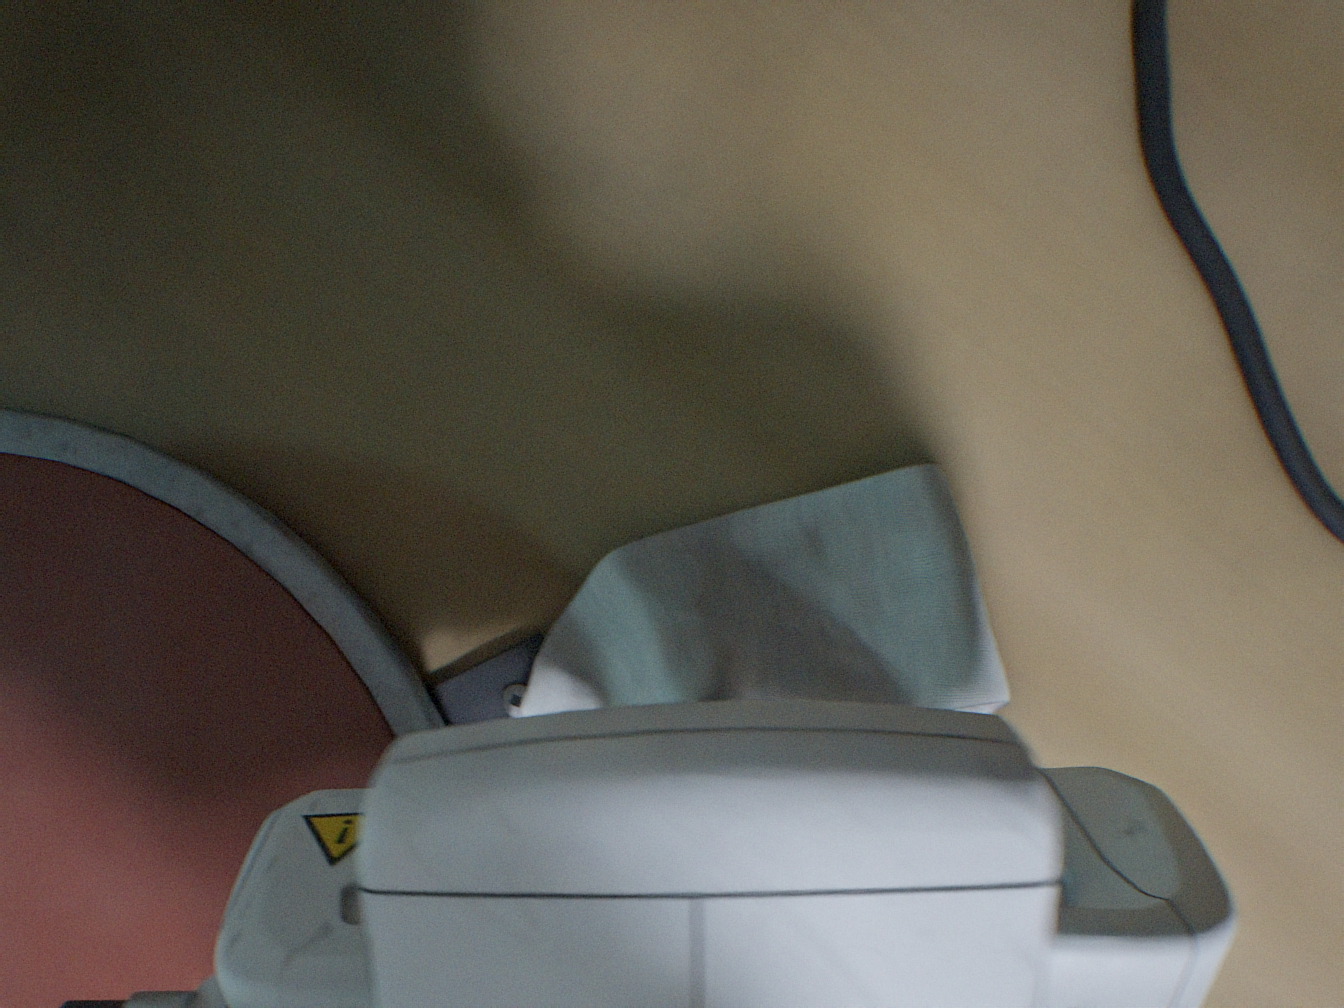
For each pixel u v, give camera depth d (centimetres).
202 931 28.0
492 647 27.7
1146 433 24.4
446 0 24.0
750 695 26.1
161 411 27.3
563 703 27.2
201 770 26.9
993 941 8.2
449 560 27.3
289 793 26.7
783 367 25.1
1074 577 25.4
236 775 26.8
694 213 24.5
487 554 27.1
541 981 8.6
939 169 23.6
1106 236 23.5
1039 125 23.2
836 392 25.1
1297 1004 27.3
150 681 26.4
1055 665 26.0
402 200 25.2
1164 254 23.5
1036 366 24.4
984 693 25.3
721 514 25.7
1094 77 22.8
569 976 8.6
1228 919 15.4
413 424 26.5
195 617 25.8
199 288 26.4
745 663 25.4
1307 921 26.8
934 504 24.5
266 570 25.5
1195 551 24.9
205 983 19.1
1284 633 25.1
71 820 27.7
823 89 23.5
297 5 24.5
